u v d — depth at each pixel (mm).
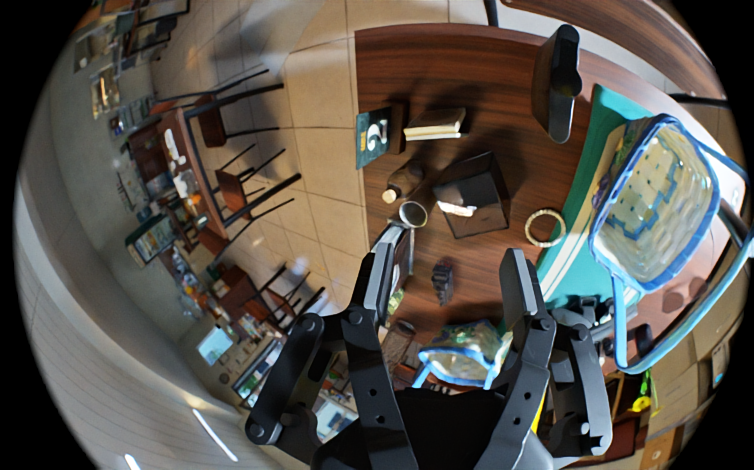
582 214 248
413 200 326
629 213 195
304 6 813
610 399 996
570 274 305
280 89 1258
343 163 1391
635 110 128
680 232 98
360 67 291
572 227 267
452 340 445
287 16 884
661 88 262
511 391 52
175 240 3818
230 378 3961
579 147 208
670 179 117
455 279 450
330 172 1488
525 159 260
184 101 1984
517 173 277
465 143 292
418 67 256
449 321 543
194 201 996
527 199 289
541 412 1246
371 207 450
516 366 62
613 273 167
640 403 125
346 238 1815
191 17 1073
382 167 384
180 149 868
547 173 253
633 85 112
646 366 70
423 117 269
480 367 470
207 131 1175
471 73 230
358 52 276
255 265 3583
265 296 4539
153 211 3331
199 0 902
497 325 467
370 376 63
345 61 973
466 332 445
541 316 73
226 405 3117
